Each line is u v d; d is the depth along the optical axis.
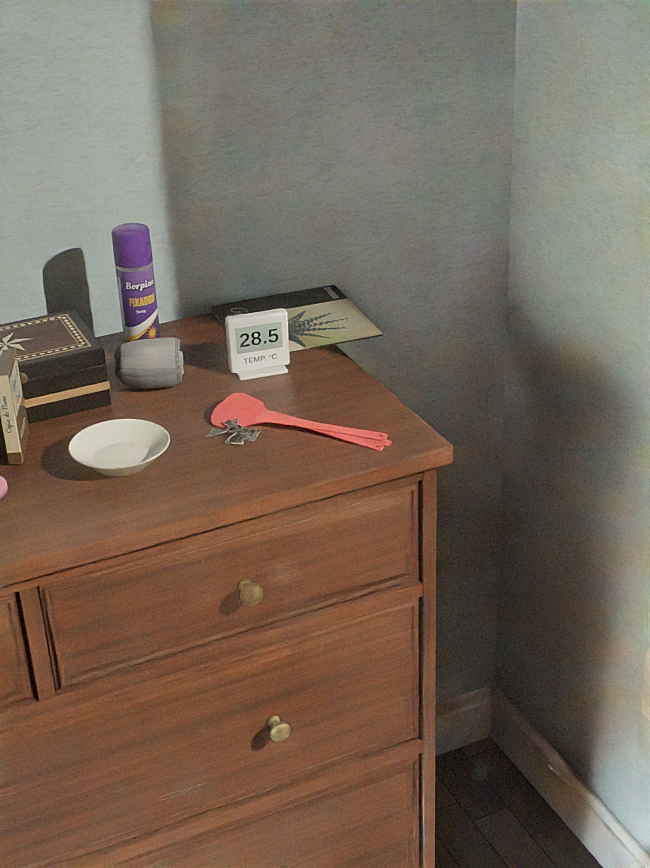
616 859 2.090
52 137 1.619
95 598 1.346
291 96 1.728
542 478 2.051
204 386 1.590
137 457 1.428
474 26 1.797
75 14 1.567
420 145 1.841
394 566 1.500
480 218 1.936
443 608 2.247
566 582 2.059
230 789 1.541
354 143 1.797
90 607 1.348
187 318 1.771
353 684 1.552
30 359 1.499
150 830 1.516
